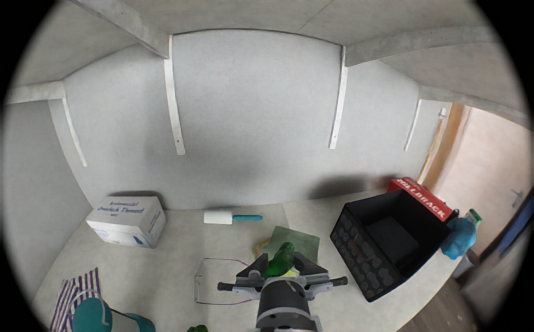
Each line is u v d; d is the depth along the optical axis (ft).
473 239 0.697
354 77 1.362
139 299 0.793
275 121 1.523
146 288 0.905
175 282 1.036
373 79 1.388
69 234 0.993
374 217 1.676
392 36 0.607
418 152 2.226
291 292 0.408
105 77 0.860
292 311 0.318
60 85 0.593
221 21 0.797
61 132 0.890
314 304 0.948
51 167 0.808
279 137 1.625
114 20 0.280
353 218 1.182
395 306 0.761
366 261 0.979
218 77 1.197
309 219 1.850
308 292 0.471
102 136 1.155
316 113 1.543
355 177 2.169
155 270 1.089
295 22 0.822
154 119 1.256
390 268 0.732
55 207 0.833
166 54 0.894
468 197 2.389
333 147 1.763
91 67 0.732
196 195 1.828
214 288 1.056
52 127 0.768
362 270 1.008
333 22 0.720
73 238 1.010
